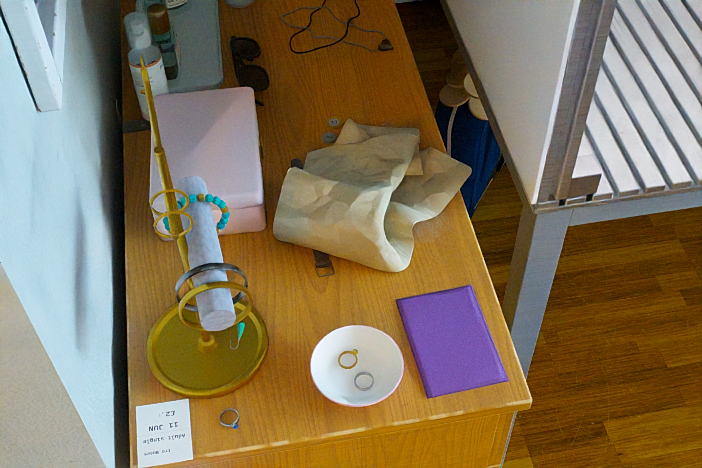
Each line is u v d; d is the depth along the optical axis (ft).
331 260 3.460
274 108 4.014
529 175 3.561
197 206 2.852
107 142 3.808
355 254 3.377
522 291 4.127
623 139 3.827
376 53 4.255
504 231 7.213
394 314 3.297
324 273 3.420
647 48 4.218
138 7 4.454
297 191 3.393
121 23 4.426
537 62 3.270
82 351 2.710
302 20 4.422
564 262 7.007
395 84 4.111
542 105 3.286
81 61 3.440
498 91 3.813
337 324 3.270
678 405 6.196
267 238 3.532
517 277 4.128
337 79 4.137
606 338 6.554
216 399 3.076
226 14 4.459
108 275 3.362
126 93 4.088
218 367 3.131
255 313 3.260
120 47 4.721
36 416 2.507
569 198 3.614
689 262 6.997
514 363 3.159
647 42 4.246
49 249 2.476
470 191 6.943
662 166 3.733
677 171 3.705
